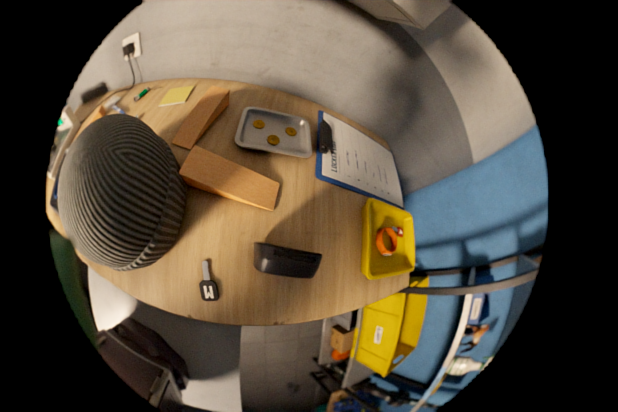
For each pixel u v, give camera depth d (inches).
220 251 6.60
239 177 7.41
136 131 2.51
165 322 5.42
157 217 3.88
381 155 15.34
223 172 6.90
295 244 8.29
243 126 8.82
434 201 26.88
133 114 5.52
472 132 9.44
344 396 13.59
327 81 11.20
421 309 20.15
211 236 6.65
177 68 7.17
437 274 20.32
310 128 11.97
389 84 9.81
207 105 7.61
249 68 9.71
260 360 26.54
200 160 6.21
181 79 8.43
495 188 9.55
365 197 11.86
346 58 8.37
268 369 25.48
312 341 35.06
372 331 19.96
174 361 3.20
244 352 26.30
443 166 20.10
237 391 4.26
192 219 6.47
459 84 5.00
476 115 6.55
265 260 4.88
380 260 10.28
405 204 36.23
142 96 6.09
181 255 5.64
